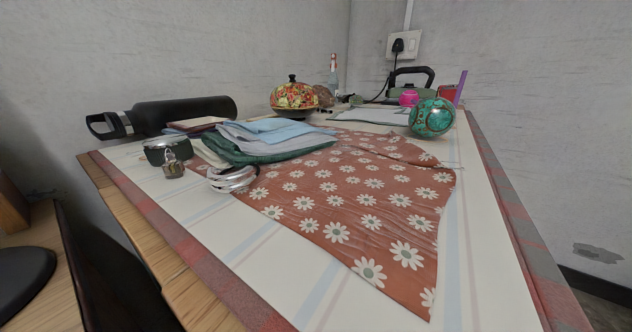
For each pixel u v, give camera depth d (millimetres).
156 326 525
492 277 107
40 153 305
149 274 434
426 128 321
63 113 314
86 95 330
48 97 299
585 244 800
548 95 716
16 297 156
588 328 87
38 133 299
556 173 776
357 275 109
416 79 937
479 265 114
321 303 96
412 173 222
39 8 276
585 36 627
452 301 96
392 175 218
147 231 157
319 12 792
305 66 797
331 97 781
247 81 585
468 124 454
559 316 91
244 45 550
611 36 601
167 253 137
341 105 811
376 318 90
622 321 748
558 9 638
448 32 812
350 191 189
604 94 645
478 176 216
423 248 124
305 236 135
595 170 715
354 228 142
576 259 834
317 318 90
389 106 762
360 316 90
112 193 212
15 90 275
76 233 358
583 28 624
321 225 145
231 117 497
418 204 168
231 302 99
